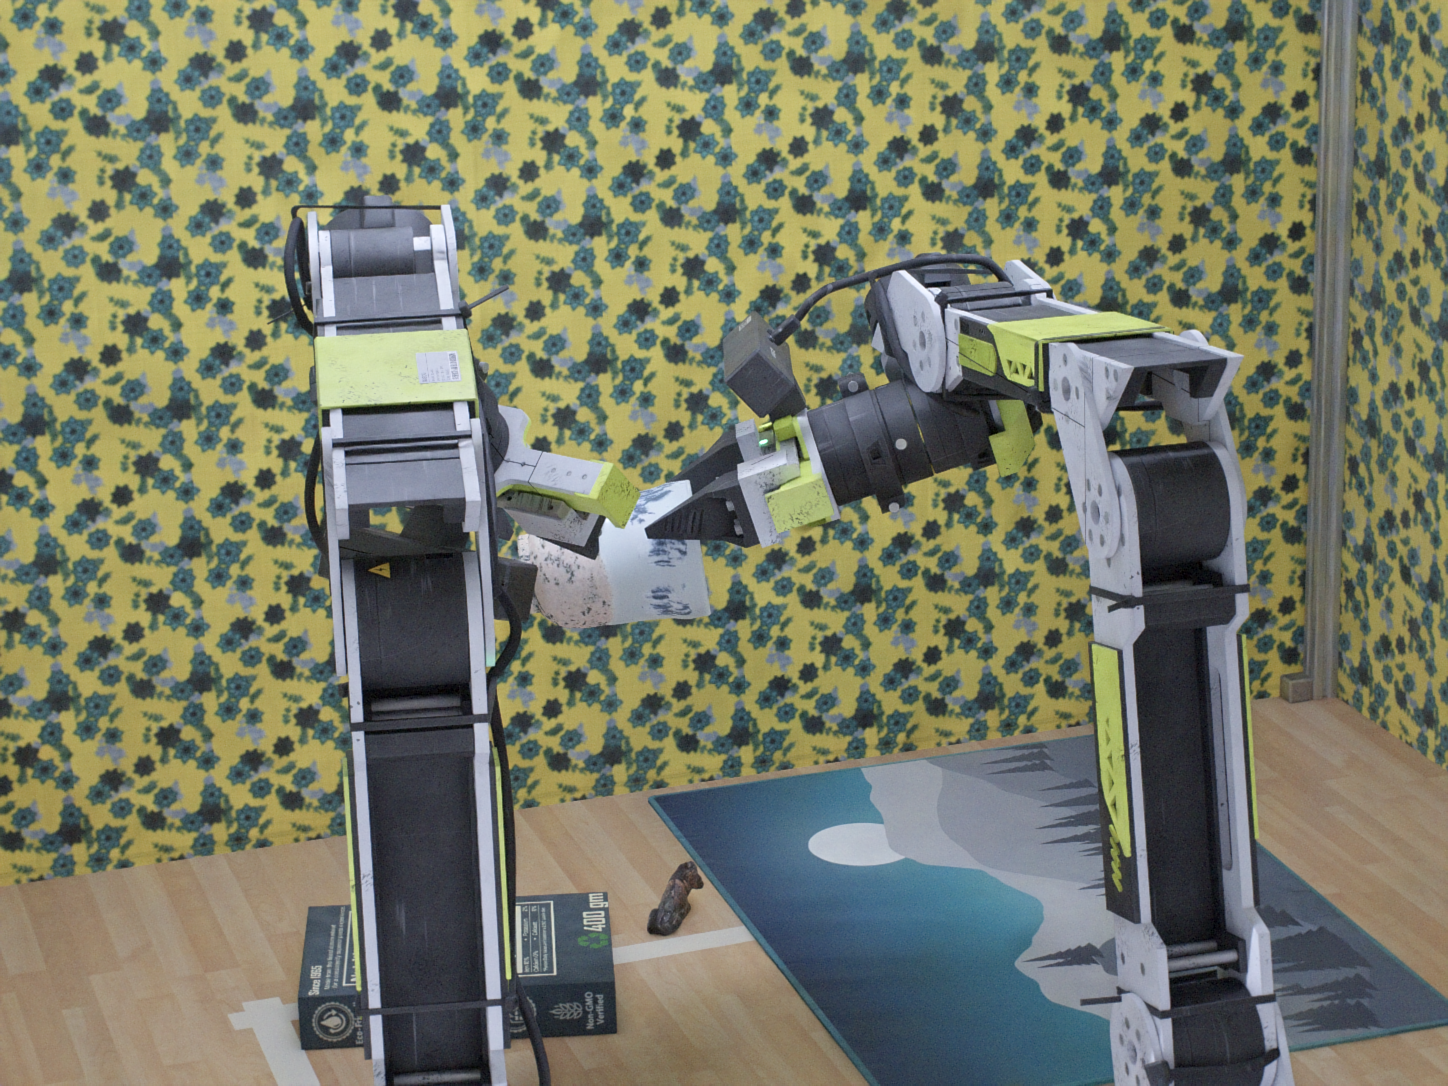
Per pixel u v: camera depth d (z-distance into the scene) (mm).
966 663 2500
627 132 2302
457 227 2283
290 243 1686
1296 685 2575
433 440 1473
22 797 2298
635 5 2279
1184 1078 1620
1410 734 2487
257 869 2327
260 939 2218
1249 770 1643
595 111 2291
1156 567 1654
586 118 2290
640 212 2321
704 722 2445
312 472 1682
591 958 2092
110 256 2213
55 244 2200
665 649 2419
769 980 2139
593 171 2302
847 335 2396
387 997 1545
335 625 1458
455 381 1522
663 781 2448
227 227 2233
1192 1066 1630
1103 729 1642
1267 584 2563
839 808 2397
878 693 2484
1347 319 2498
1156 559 1615
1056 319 1739
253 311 2254
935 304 1821
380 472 1449
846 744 2487
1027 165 2403
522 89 2270
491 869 1504
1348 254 2483
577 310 2326
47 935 2232
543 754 2412
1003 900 2240
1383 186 2427
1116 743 1628
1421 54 2355
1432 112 2350
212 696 2321
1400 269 2419
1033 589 2501
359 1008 1513
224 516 2287
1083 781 2434
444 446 1473
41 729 2289
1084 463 1629
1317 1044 2029
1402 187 2402
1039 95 2391
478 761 1488
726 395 2379
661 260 2336
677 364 2361
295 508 2302
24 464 2234
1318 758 2471
